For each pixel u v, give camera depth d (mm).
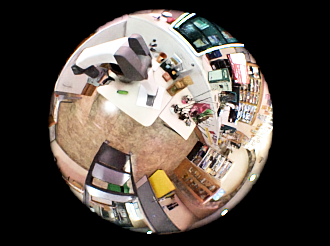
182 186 1889
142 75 137
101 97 805
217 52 223
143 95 480
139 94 464
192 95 769
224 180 998
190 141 2333
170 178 2696
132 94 448
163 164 1990
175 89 599
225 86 347
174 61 379
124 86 401
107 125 984
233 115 574
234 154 1330
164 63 434
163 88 537
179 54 314
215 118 775
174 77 516
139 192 1286
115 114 1018
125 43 52
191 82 458
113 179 604
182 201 1430
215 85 431
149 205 757
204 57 366
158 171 1800
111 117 993
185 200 1405
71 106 412
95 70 124
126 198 352
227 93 603
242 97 893
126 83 400
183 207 1010
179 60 346
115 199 281
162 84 532
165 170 2179
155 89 326
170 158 2055
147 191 1195
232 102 604
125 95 425
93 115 795
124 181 707
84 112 666
